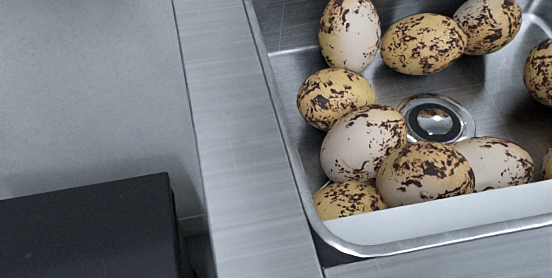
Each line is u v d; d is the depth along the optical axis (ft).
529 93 1.723
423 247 0.792
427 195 1.215
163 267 2.211
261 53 1.049
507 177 1.359
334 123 1.513
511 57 1.917
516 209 0.961
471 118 1.729
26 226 2.330
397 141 1.398
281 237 0.794
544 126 1.717
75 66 2.355
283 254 0.777
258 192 0.843
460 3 1.938
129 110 2.666
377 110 1.415
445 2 1.916
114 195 2.439
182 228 3.799
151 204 2.405
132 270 2.200
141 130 2.817
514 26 1.704
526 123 1.724
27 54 2.249
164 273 2.197
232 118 0.941
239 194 0.840
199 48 1.055
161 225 2.329
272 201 0.833
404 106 1.759
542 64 1.591
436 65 1.712
